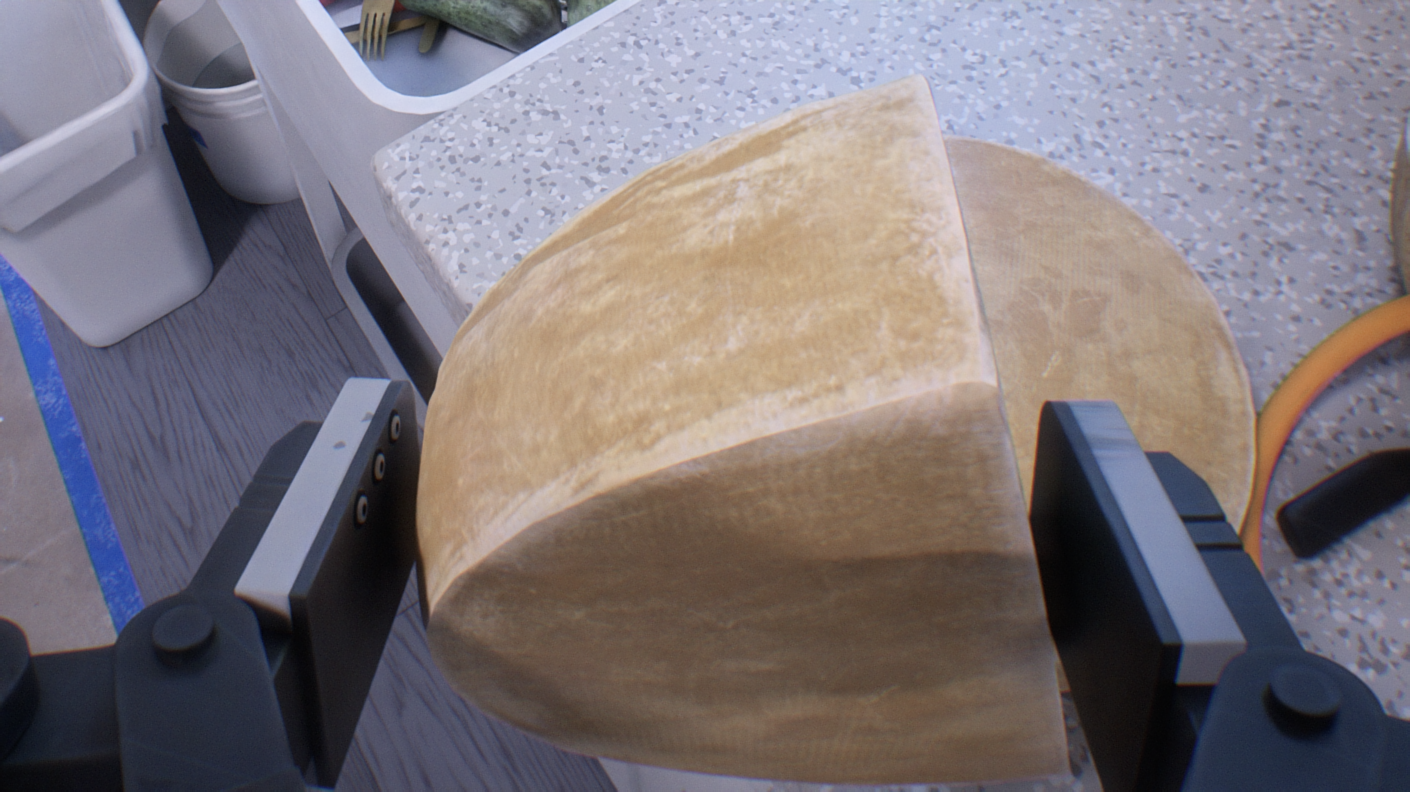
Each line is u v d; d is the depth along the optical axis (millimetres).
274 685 90
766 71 375
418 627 1117
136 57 1202
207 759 77
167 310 1412
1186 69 352
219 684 83
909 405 73
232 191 1529
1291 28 357
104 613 1159
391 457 121
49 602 1173
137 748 78
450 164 365
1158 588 86
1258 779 66
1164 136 335
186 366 1365
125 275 1330
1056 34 369
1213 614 82
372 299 1334
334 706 100
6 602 1177
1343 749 67
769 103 366
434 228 349
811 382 76
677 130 363
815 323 78
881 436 75
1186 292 270
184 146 1618
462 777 1013
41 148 1130
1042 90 354
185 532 1216
